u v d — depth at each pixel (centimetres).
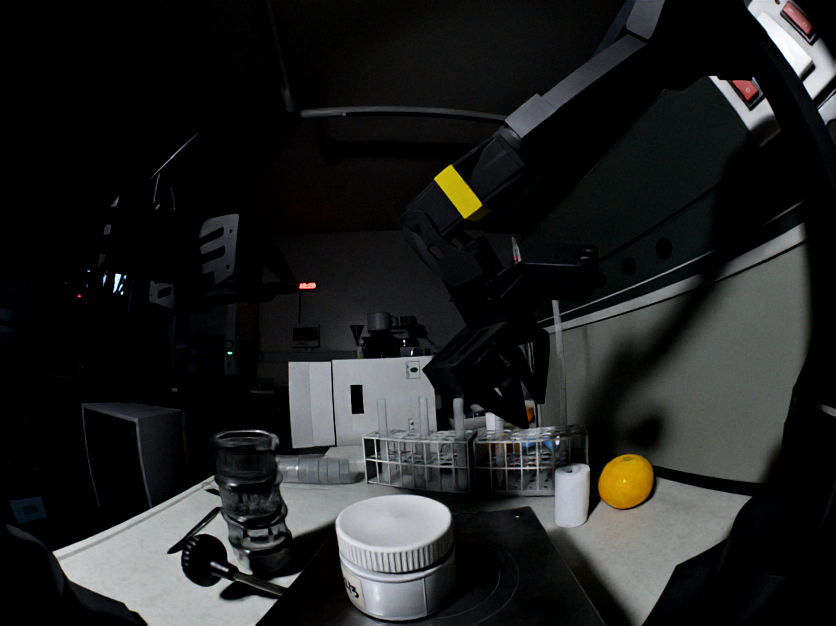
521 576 10.2
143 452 75.3
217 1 77.8
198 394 240.1
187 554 10.8
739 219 16.9
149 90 114.3
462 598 9.2
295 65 140.7
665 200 28.1
